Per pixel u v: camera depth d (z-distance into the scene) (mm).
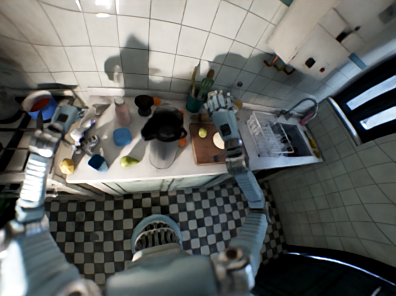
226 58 710
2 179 436
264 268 1271
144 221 1075
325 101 1128
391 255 714
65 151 645
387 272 729
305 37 425
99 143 643
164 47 611
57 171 567
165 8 454
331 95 1100
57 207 1060
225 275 246
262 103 1122
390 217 707
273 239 1535
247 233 391
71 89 687
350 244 870
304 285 797
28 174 266
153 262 315
